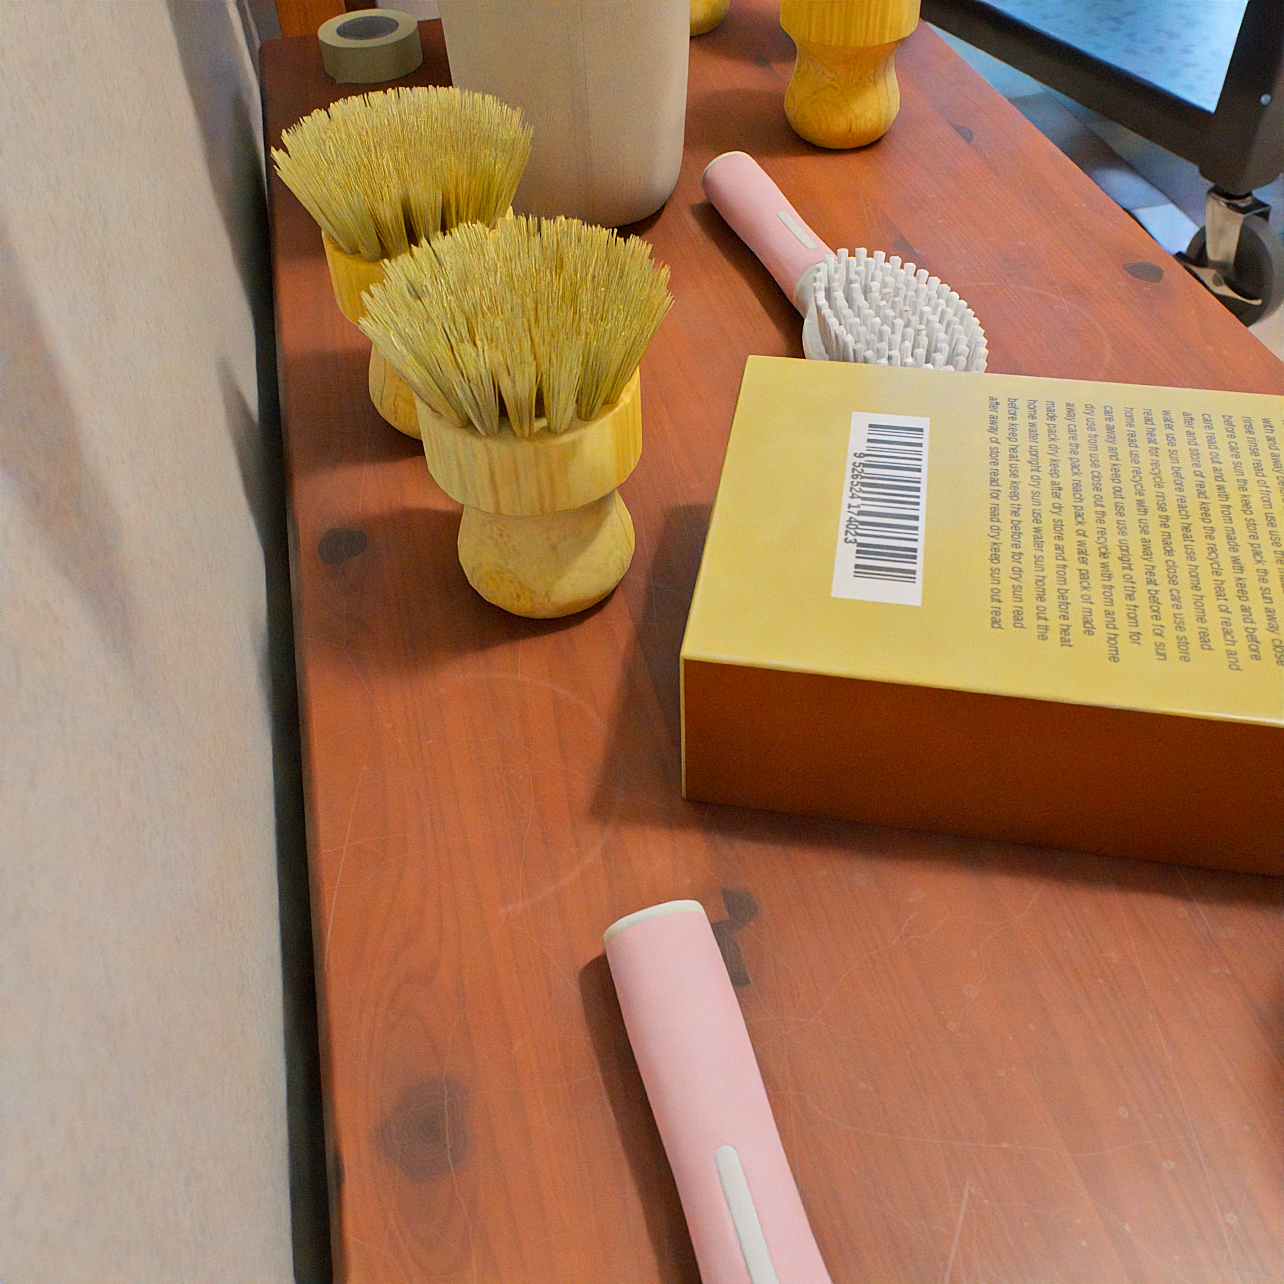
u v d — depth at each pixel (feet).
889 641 0.989
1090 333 1.620
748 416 1.198
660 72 1.629
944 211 1.852
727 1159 0.826
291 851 1.331
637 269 1.117
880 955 1.016
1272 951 1.007
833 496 1.112
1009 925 1.031
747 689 1.001
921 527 1.080
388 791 1.148
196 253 1.484
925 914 1.041
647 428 1.513
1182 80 4.226
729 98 2.147
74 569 0.766
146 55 1.406
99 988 0.666
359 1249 0.874
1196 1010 0.974
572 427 1.096
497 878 1.079
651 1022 0.902
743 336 1.642
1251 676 0.951
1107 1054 0.952
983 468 1.132
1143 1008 0.977
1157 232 4.780
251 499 1.536
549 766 1.162
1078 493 1.104
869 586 1.032
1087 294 1.684
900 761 1.031
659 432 1.506
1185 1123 0.914
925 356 1.462
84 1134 0.606
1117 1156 0.900
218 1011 0.901
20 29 0.888
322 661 1.264
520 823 1.118
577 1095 0.944
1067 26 4.578
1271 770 0.956
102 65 1.151
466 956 1.029
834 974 1.006
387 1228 0.883
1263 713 0.925
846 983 1.000
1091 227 1.805
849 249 1.786
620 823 1.115
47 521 0.733
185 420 1.214
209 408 1.363
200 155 1.684
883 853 1.083
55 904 0.627
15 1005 0.555
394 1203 0.894
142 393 1.049
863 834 1.098
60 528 0.755
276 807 1.294
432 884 1.077
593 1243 0.871
